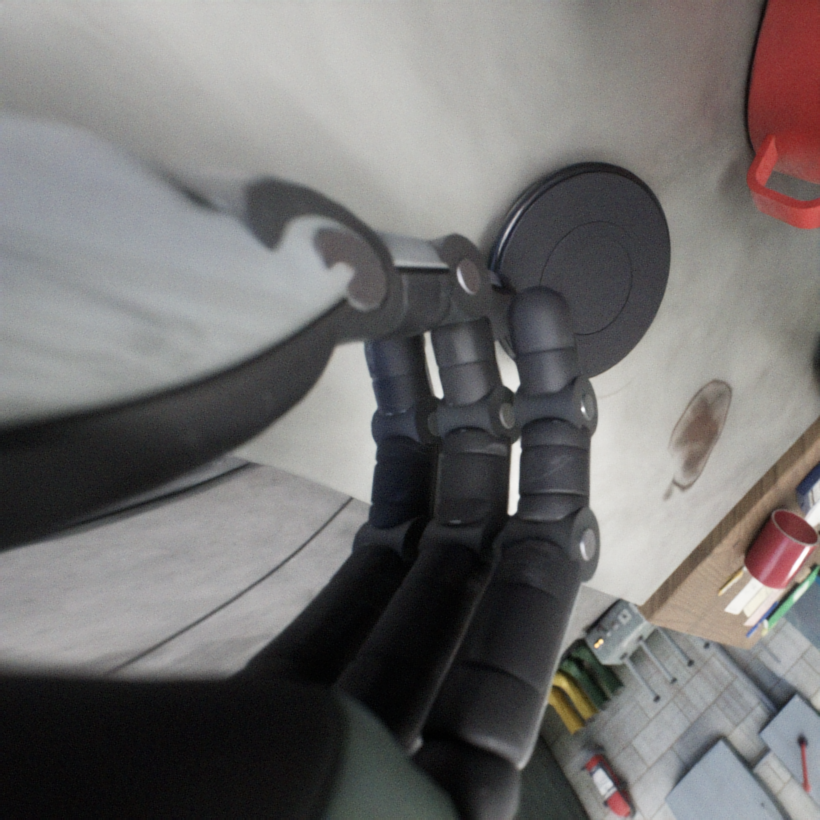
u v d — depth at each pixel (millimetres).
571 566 92
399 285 78
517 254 165
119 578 988
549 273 179
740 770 2452
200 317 52
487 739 65
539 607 82
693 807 2449
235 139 118
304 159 123
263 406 56
